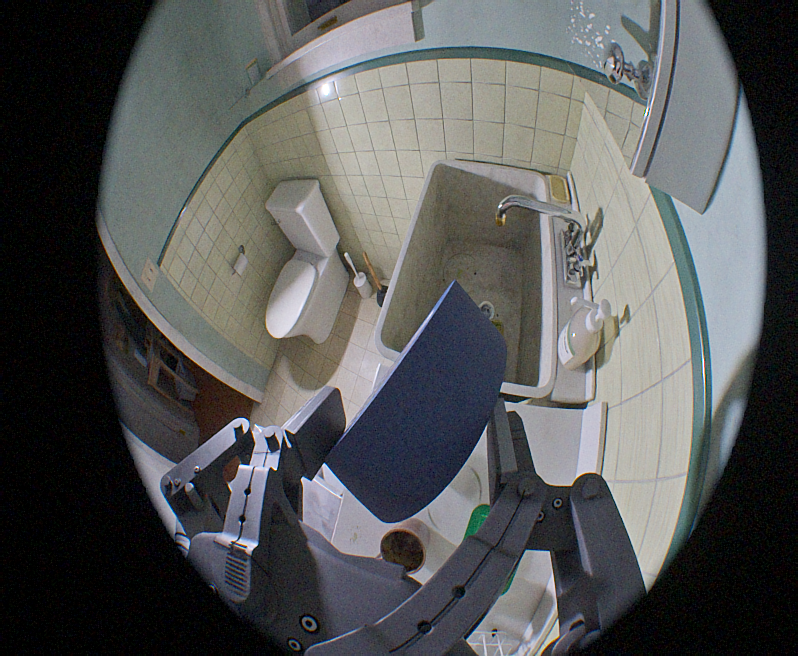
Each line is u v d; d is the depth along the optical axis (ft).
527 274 2.635
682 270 0.431
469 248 3.253
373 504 0.210
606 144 1.228
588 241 1.593
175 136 1.495
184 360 4.336
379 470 0.202
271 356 4.530
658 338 0.557
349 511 0.991
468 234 3.230
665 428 0.338
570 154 2.060
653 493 0.236
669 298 0.514
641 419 0.528
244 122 3.067
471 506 0.967
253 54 2.049
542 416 1.169
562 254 1.686
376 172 3.205
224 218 3.056
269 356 4.460
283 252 4.892
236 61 2.104
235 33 1.707
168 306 1.661
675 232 0.490
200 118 2.008
